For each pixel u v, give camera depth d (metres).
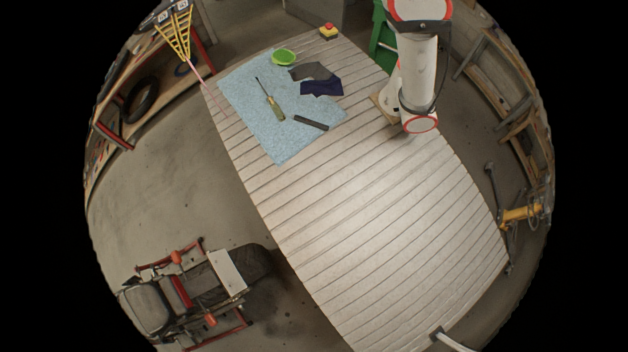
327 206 0.692
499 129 1.644
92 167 1.355
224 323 1.193
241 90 0.823
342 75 0.845
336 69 0.856
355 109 0.795
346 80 0.837
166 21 1.066
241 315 1.203
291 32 1.956
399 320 0.579
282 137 0.757
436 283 0.616
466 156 1.549
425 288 0.609
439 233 0.673
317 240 0.662
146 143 1.599
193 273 0.736
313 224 0.676
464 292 0.592
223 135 0.767
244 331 1.183
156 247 1.334
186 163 1.534
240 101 0.806
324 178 0.719
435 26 0.245
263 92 0.816
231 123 0.782
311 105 0.795
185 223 1.399
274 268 1.325
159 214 1.413
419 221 0.675
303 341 1.173
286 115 0.783
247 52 1.873
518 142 1.411
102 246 1.265
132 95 1.545
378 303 0.601
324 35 0.889
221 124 0.781
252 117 0.783
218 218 1.415
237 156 0.742
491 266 0.612
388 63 1.655
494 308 1.138
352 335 0.569
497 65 1.367
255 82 0.833
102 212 1.386
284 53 0.829
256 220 1.414
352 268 0.647
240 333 1.176
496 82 1.534
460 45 1.685
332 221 0.679
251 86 0.827
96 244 1.247
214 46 1.939
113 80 0.812
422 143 0.757
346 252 0.651
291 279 1.305
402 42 0.335
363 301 0.604
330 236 0.666
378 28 1.272
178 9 0.200
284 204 0.697
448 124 1.633
